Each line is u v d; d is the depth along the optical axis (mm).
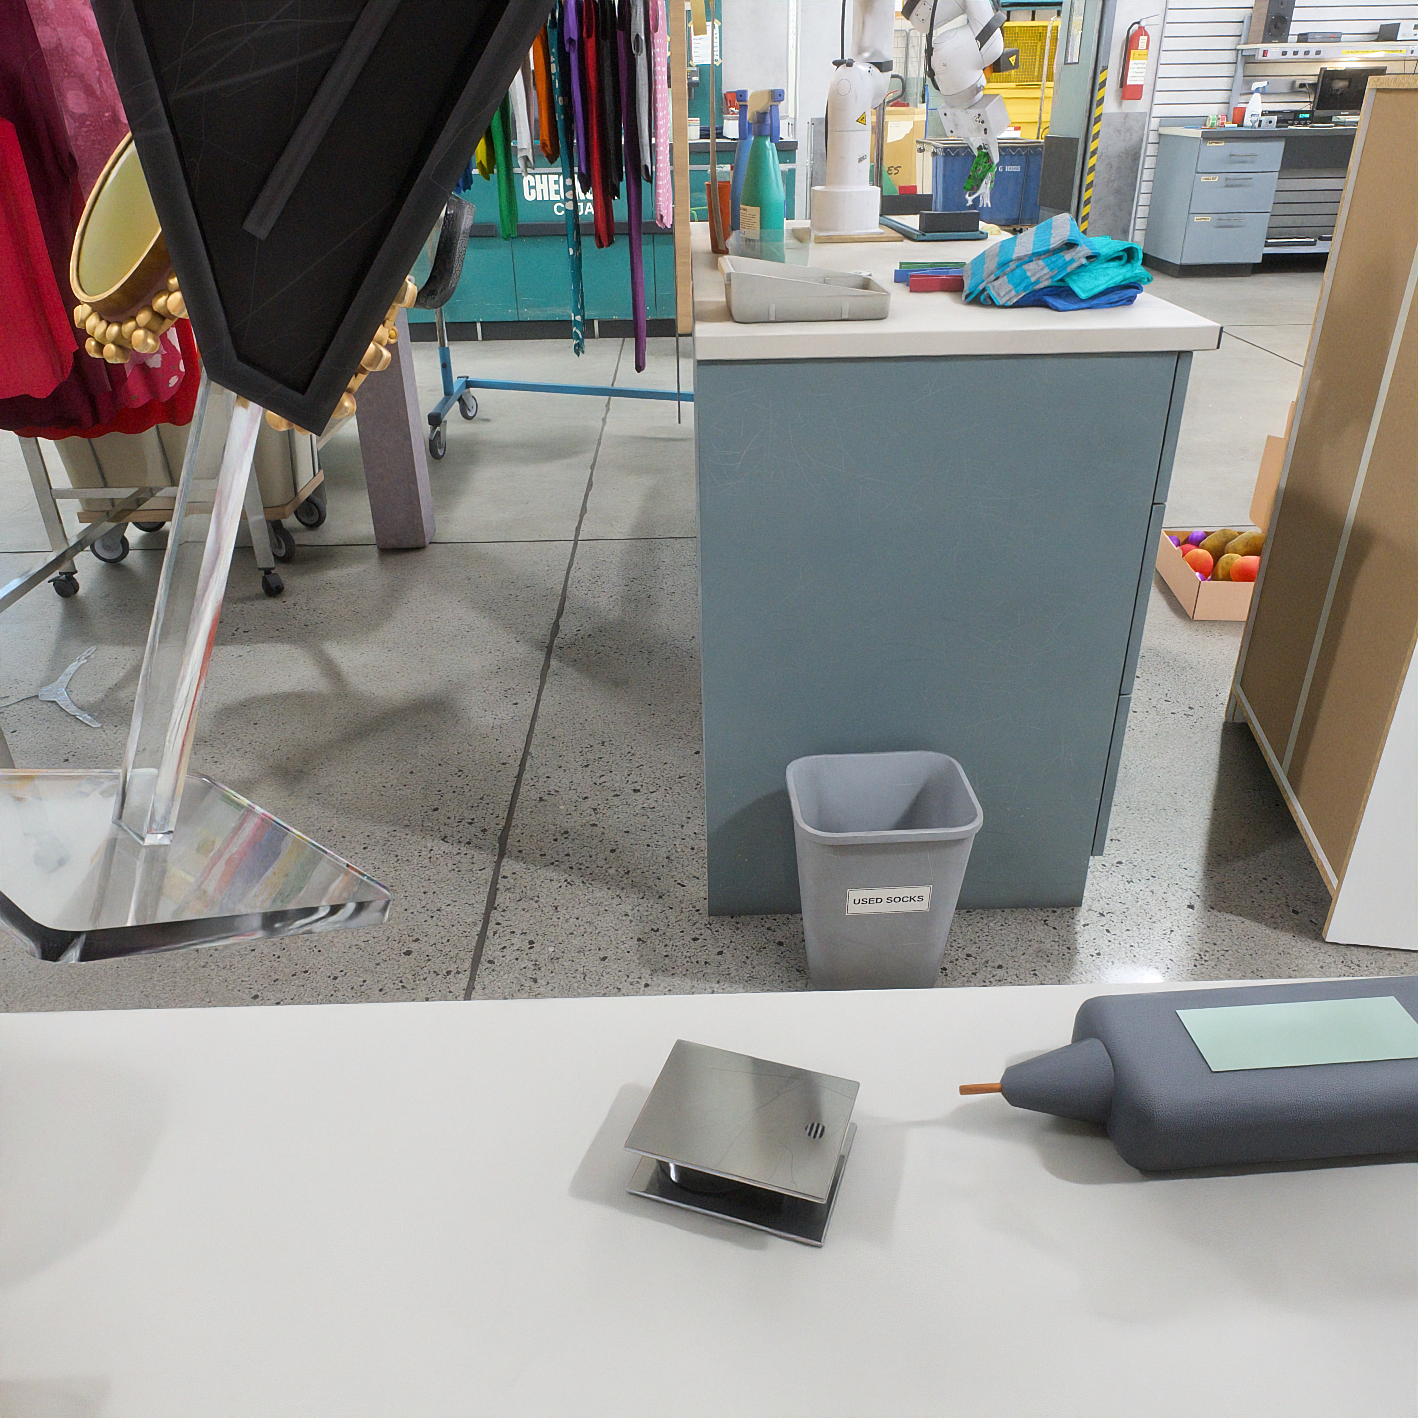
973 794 1496
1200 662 2504
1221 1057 241
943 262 1741
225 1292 219
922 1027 278
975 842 1703
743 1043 275
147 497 2780
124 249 134
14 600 2226
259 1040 278
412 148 106
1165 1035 247
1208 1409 197
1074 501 1456
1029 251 1455
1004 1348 207
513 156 5482
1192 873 1836
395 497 3127
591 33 3503
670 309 5830
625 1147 231
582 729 2281
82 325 144
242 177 103
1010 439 1416
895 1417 197
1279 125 7066
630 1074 266
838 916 1499
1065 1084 243
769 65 7391
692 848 1917
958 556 1488
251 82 100
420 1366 206
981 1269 221
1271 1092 234
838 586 1504
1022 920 1739
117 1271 224
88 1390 203
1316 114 7424
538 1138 251
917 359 1368
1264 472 2928
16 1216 235
